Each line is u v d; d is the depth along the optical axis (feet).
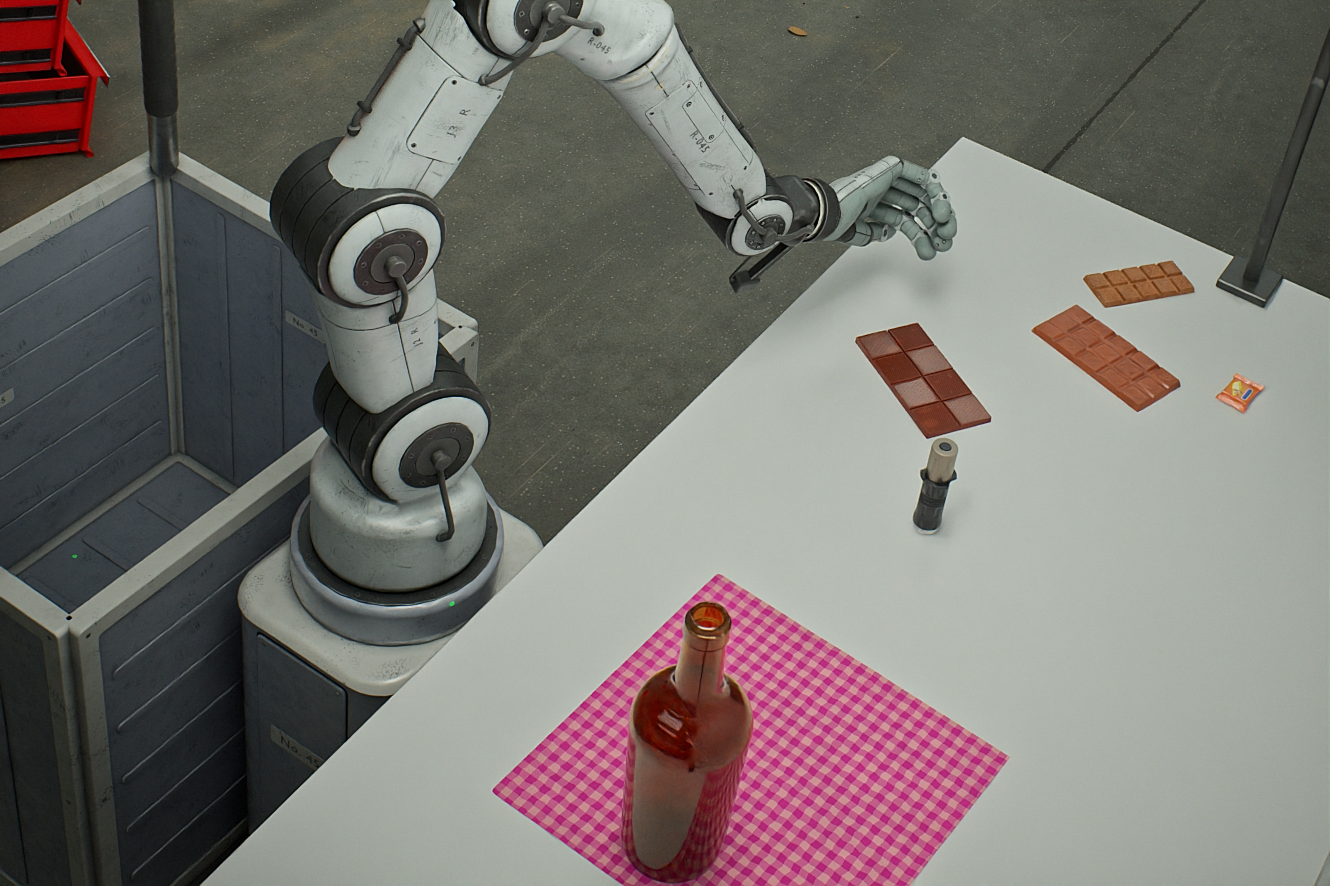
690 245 11.331
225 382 8.220
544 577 6.092
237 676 6.844
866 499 6.536
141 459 8.483
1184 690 6.083
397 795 5.420
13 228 7.324
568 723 5.678
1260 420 7.106
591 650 5.897
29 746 6.421
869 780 5.664
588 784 5.527
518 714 5.682
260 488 6.497
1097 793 5.739
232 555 6.494
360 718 6.254
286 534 6.720
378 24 12.647
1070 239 7.792
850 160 12.185
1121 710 5.989
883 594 6.223
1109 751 5.863
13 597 6.022
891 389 6.959
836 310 7.265
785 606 6.131
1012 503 6.612
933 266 7.543
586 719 5.697
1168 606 6.345
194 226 7.856
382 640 6.246
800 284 11.192
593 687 5.792
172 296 8.145
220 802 7.097
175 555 6.232
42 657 6.075
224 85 11.922
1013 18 13.749
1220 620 6.328
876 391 6.952
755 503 6.454
